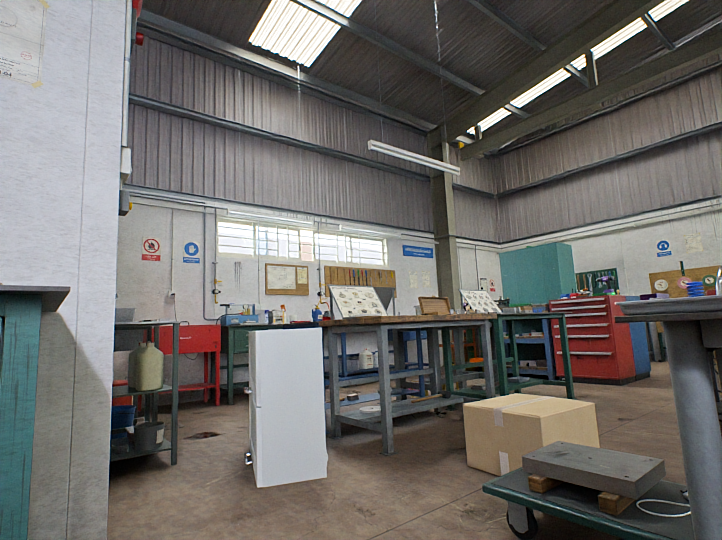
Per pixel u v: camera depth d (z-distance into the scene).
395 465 2.254
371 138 7.421
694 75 6.635
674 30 6.615
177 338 2.552
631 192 7.372
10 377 0.721
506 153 9.362
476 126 7.504
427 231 7.833
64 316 1.227
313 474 2.099
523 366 5.430
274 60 6.054
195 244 5.098
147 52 5.224
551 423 1.876
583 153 8.059
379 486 1.966
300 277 5.926
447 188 7.768
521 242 8.836
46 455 1.158
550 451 1.533
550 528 1.495
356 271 6.553
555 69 6.265
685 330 0.601
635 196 7.300
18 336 0.735
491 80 7.233
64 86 1.309
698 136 6.636
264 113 6.129
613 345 4.562
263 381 2.093
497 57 6.683
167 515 1.753
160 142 5.149
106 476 1.236
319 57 6.205
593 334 5.154
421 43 6.170
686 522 1.154
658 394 3.926
